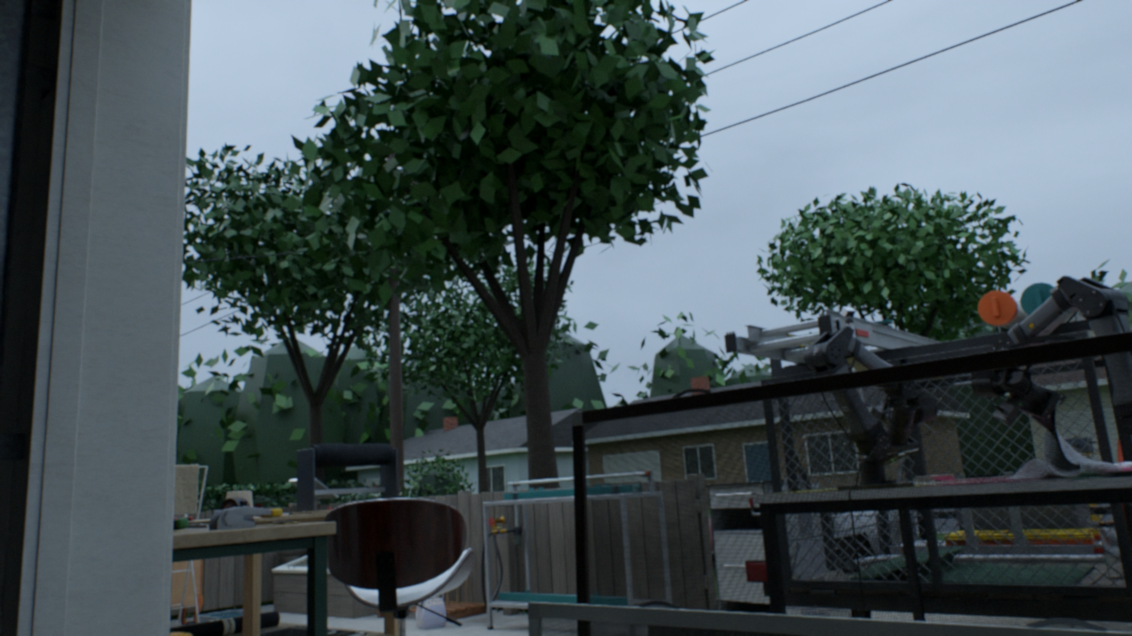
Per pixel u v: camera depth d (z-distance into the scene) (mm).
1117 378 1758
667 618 968
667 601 1067
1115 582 2834
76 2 1545
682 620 955
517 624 5729
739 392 1045
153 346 1548
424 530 3000
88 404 1445
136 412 1503
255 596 3621
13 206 1473
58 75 1500
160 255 1589
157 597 1472
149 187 1597
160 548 1491
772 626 881
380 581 2959
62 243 1450
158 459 1517
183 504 5095
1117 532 2654
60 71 1504
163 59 1667
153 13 1669
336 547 3031
